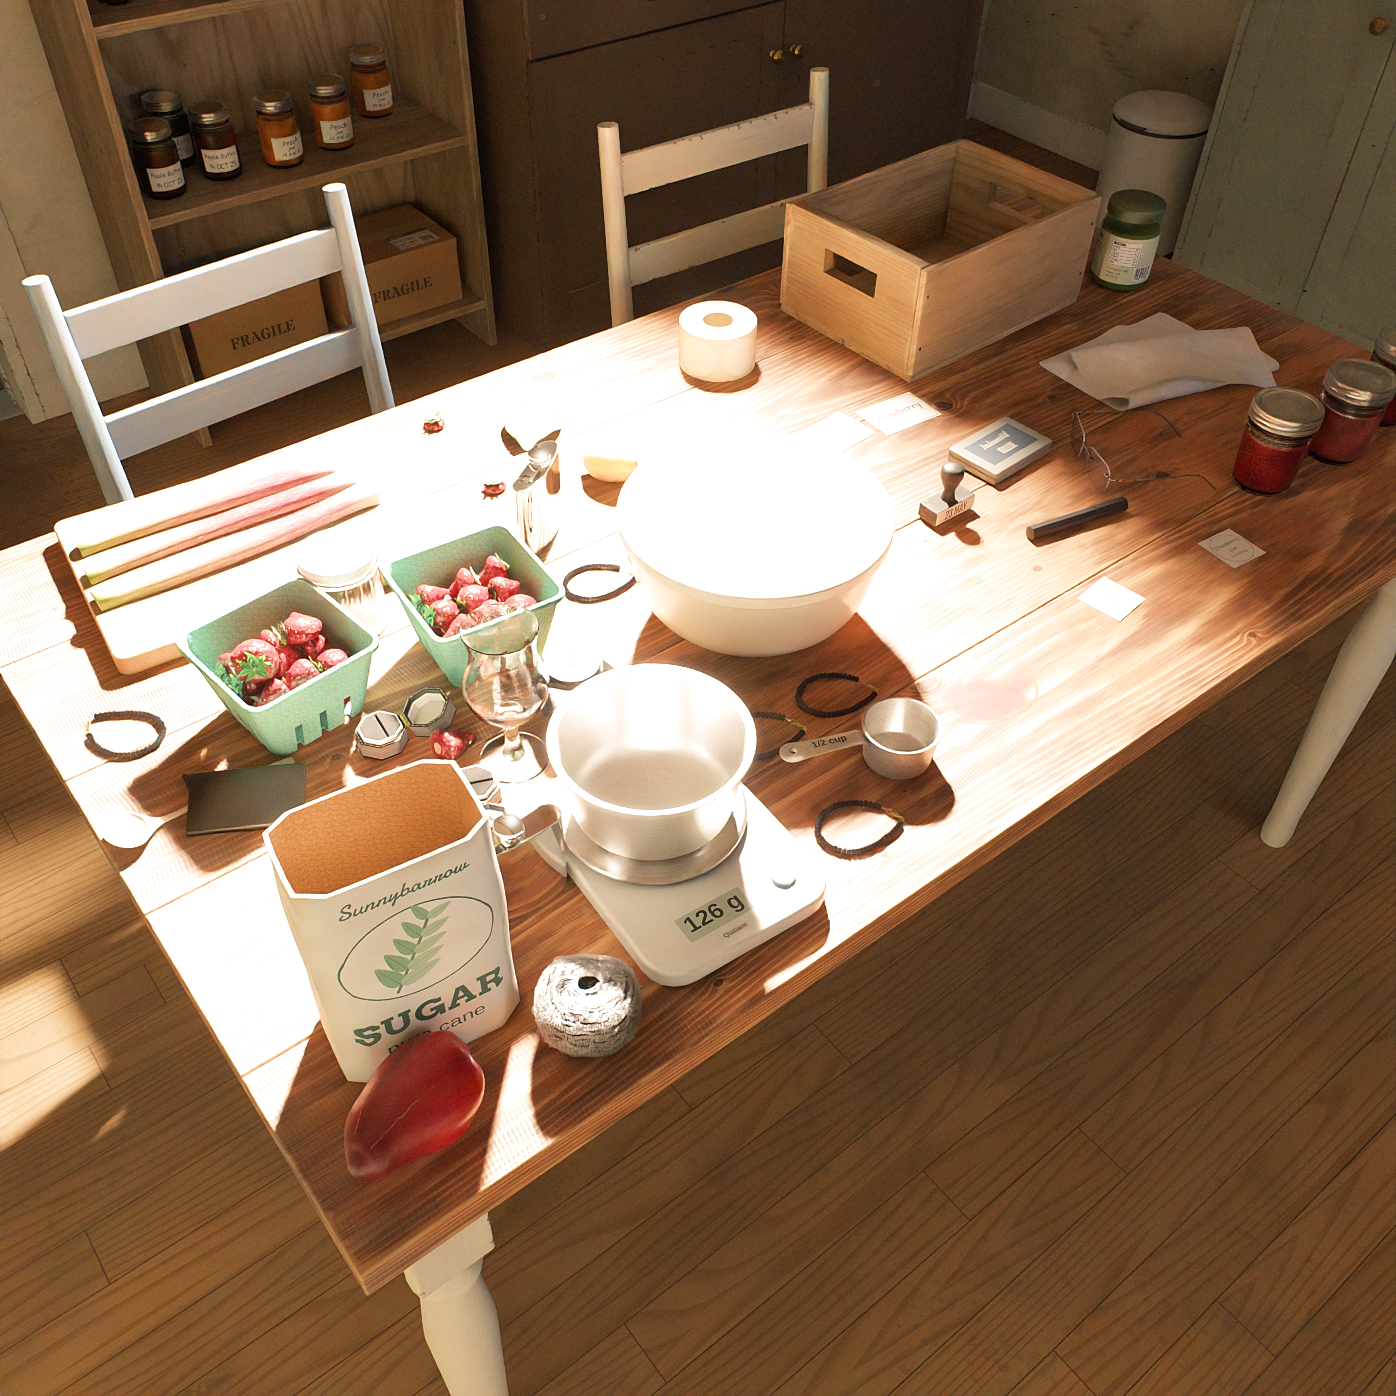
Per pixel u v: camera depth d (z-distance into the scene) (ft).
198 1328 5.071
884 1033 6.036
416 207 10.348
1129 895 6.621
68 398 4.947
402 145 9.073
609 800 3.592
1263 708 7.596
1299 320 5.799
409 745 3.885
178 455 9.235
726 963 3.329
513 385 5.316
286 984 3.294
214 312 5.173
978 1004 6.154
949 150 5.909
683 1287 5.208
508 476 4.866
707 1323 5.112
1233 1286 5.246
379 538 4.472
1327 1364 5.043
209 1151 5.581
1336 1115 5.782
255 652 3.681
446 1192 2.918
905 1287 5.222
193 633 3.819
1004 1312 5.160
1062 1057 5.963
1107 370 5.424
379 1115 2.804
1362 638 5.860
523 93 8.912
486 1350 3.833
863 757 3.879
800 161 10.725
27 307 9.001
